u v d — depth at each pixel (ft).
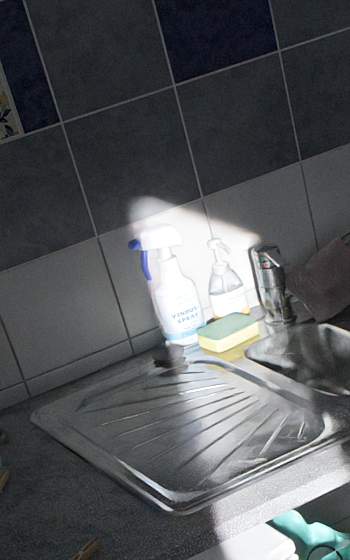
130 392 6.456
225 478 5.467
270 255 6.375
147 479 5.588
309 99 6.686
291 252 7.072
